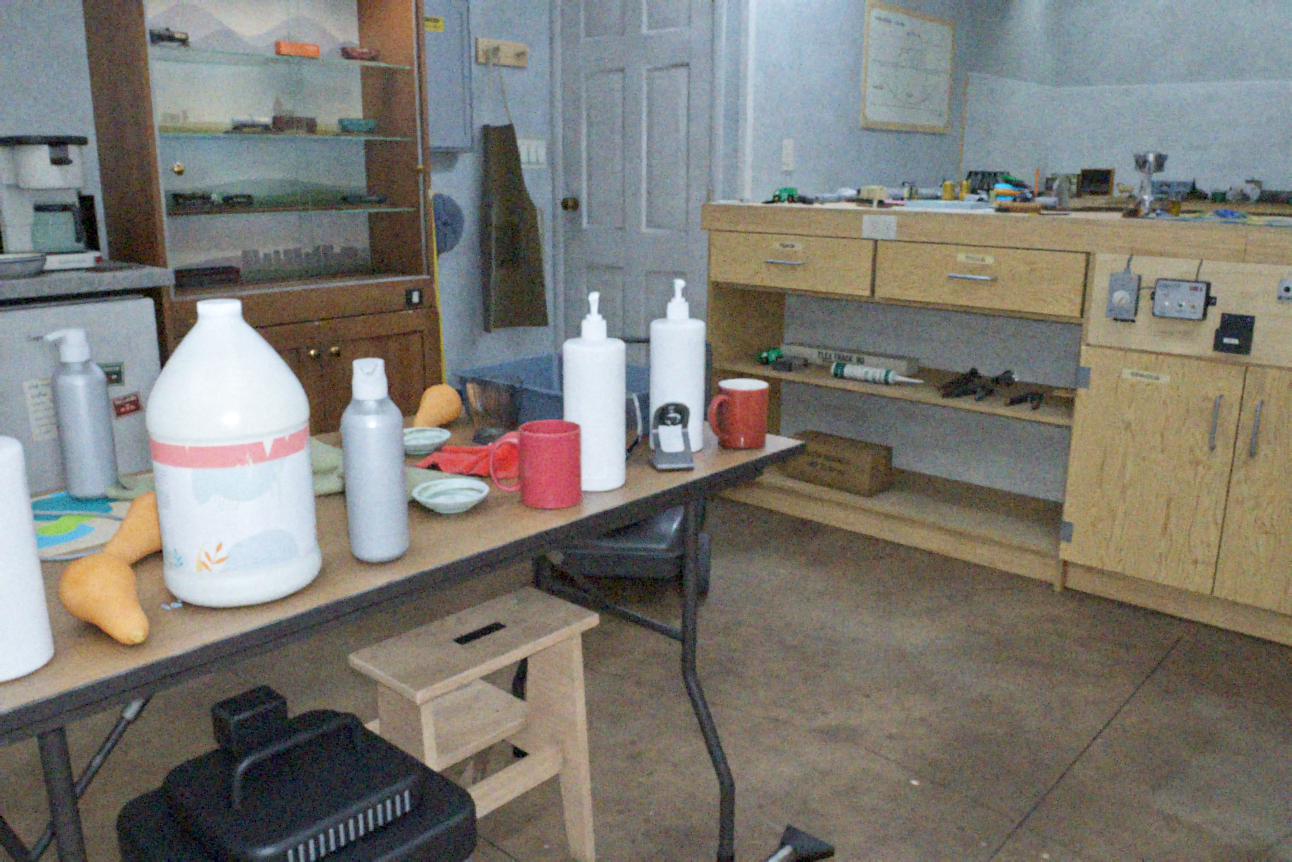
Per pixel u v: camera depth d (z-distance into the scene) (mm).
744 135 3650
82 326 2483
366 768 1268
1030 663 2499
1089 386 2750
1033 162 5580
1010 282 2843
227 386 960
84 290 2463
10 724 811
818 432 3613
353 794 1214
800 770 2049
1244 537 2557
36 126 2844
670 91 3849
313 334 3184
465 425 1733
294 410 1004
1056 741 2153
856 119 4178
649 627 1765
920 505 3306
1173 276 2574
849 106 4123
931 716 2254
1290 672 2447
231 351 974
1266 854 1782
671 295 4029
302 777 1246
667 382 1541
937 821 1885
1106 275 2683
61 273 2519
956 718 2246
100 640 933
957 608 2817
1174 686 2384
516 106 4119
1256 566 2549
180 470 964
